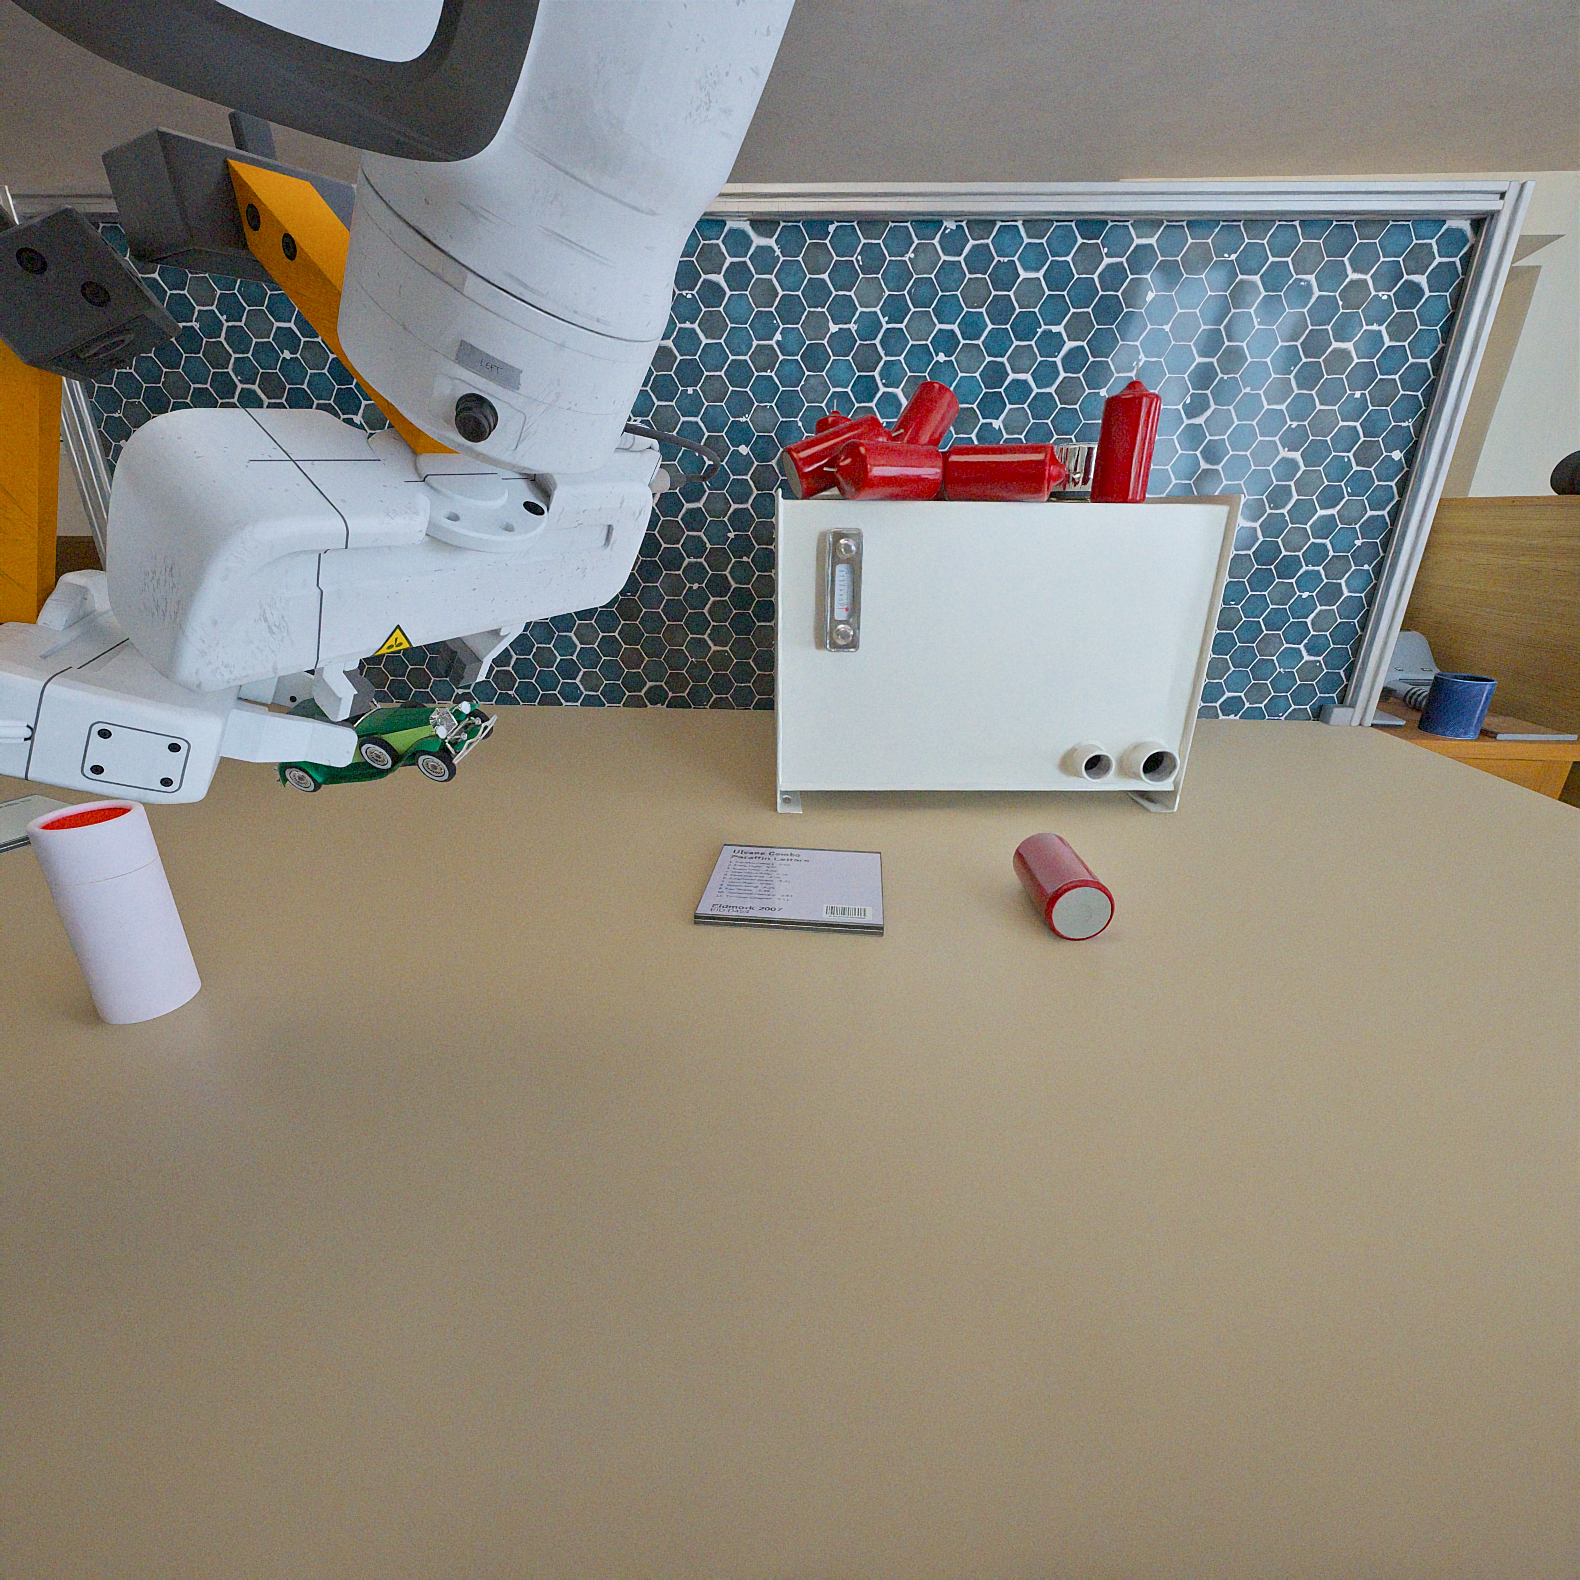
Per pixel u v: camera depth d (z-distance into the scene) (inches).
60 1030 17.24
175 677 8.80
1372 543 40.80
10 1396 10.18
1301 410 38.63
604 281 7.84
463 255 7.35
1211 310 37.20
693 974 19.57
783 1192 13.35
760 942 21.05
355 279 8.01
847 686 28.50
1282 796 32.41
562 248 7.46
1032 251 36.60
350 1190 13.29
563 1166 13.82
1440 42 92.43
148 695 10.14
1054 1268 12.05
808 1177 13.65
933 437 28.18
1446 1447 9.79
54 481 11.55
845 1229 12.67
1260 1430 9.95
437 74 5.75
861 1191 13.38
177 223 9.86
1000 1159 14.07
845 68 99.21
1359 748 39.23
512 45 6.02
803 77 101.38
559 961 20.07
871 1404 10.19
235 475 8.01
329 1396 10.22
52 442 11.29
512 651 44.78
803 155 123.67
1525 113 108.43
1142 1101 15.50
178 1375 10.44
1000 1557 8.71
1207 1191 13.46
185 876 24.42
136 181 9.99
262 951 20.37
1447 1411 10.18
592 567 13.45
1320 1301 11.59
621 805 30.65
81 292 9.94
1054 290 37.14
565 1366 10.60
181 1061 16.32
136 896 16.87
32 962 19.77
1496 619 60.55
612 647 44.46
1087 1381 10.49
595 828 28.42
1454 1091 15.86
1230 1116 15.14
